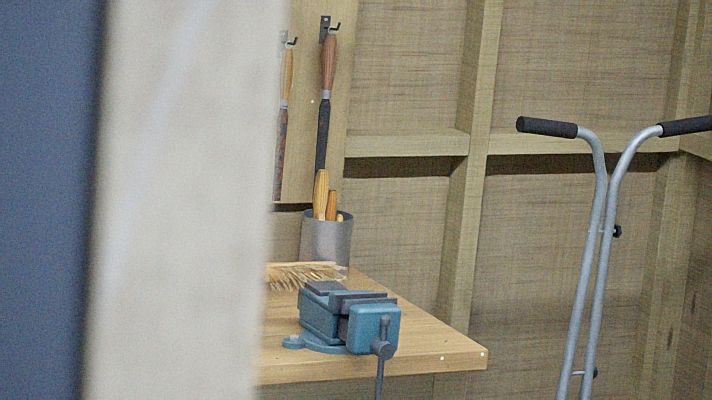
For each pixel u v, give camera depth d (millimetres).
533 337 4511
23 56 108
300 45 3982
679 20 4459
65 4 109
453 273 4301
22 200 110
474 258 4303
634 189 4535
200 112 112
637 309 4622
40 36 109
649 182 4549
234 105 113
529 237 4440
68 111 110
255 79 113
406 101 4216
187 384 116
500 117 4329
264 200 115
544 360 4540
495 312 4447
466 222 4271
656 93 4498
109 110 111
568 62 4374
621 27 4412
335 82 4036
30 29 108
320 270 3936
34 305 112
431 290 4358
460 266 4292
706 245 4505
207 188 114
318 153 4018
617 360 4632
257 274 116
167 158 112
